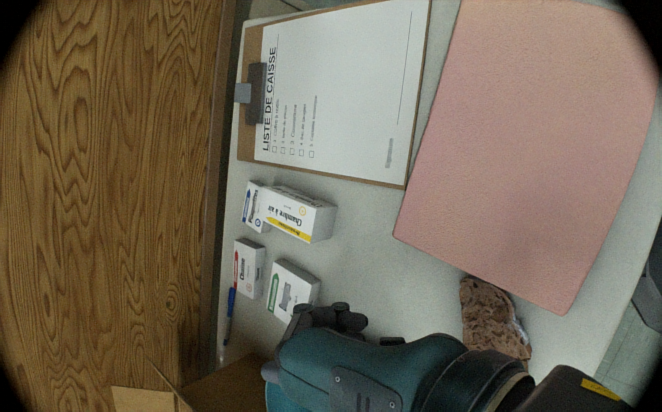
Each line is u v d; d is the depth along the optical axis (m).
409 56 0.349
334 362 0.160
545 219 0.267
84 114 0.441
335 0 1.252
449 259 0.326
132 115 0.498
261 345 0.589
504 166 0.284
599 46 0.223
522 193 0.277
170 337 0.680
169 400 0.483
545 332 0.295
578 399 0.096
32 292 0.441
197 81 0.568
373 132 0.389
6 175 0.377
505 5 0.263
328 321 0.236
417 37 0.340
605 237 0.240
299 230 0.425
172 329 0.679
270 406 0.404
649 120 0.209
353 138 0.408
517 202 0.280
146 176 0.547
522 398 0.108
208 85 0.588
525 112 0.267
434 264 0.363
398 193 0.381
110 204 0.510
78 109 0.432
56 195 0.440
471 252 0.312
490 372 0.116
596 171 0.238
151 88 0.508
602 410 0.088
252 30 0.506
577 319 0.276
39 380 0.470
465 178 0.307
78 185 0.462
